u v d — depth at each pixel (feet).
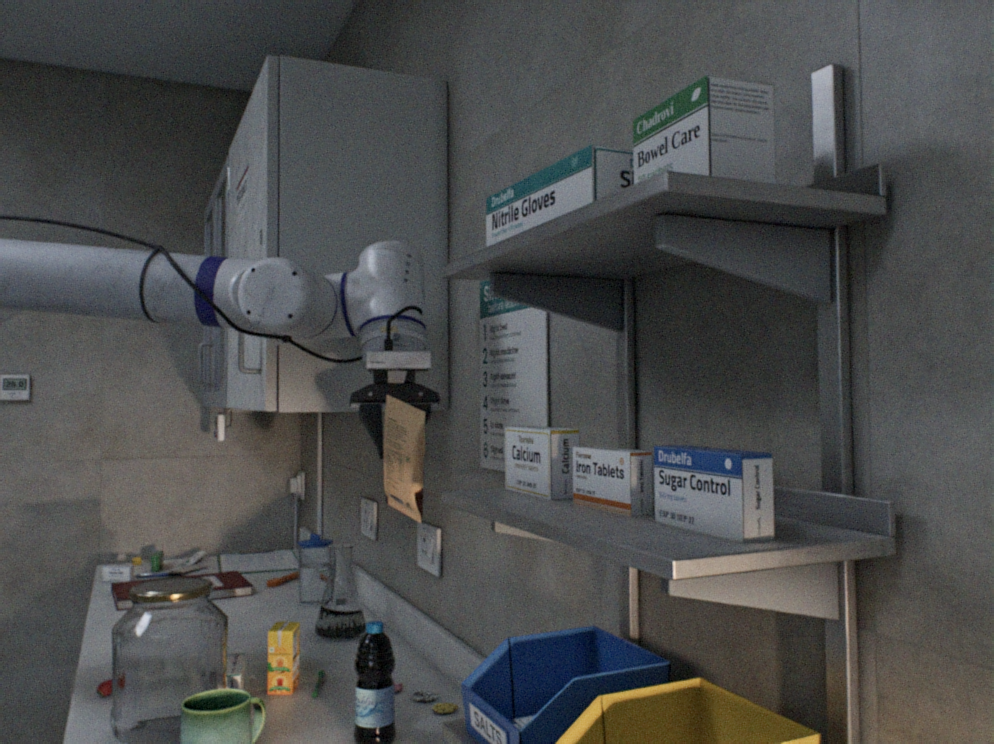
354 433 7.107
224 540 8.940
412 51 5.762
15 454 8.190
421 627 5.219
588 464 2.602
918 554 2.032
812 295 2.203
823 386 2.254
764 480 1.983
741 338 2.629
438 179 5.042
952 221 1.959
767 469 1.989
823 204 1.987
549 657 3.106
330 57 8.154
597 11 3.470
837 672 2.198
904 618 2.066
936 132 2.001
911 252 2.061
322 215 4.747
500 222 2.926
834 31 2.296
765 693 2.510
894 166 2.110
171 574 7.596
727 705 2.479
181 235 8.903
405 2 5.925
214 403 7.337
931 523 2.000
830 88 2.245
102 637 5.674
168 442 8.759
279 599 6.708
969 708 1.904
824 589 2.173
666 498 2.256
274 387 4.602
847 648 2.172
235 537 8.987
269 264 3.687
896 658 2.086
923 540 2.019
